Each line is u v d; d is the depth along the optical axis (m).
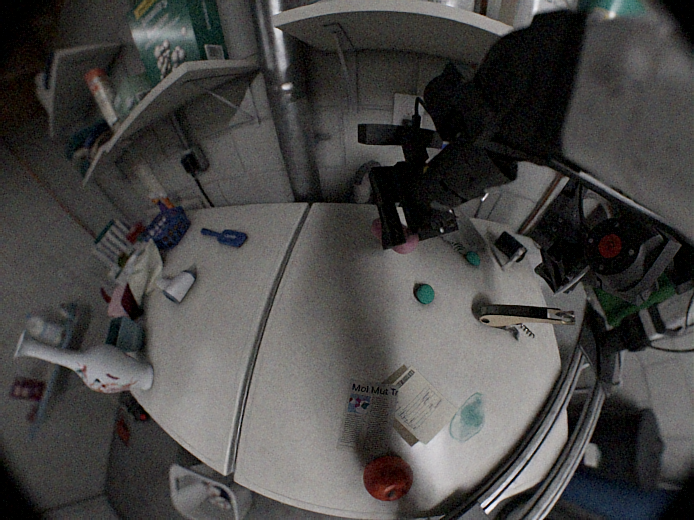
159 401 0.164
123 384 0.111
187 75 0.121
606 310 0.236
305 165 0.438
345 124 0.415
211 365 0.236
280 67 0.216
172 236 0.417
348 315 0.303
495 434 0.142
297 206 0.500
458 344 0.255
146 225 0.741
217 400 0.198
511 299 0.291
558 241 0.137
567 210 0.102
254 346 0.276
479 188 0.108
